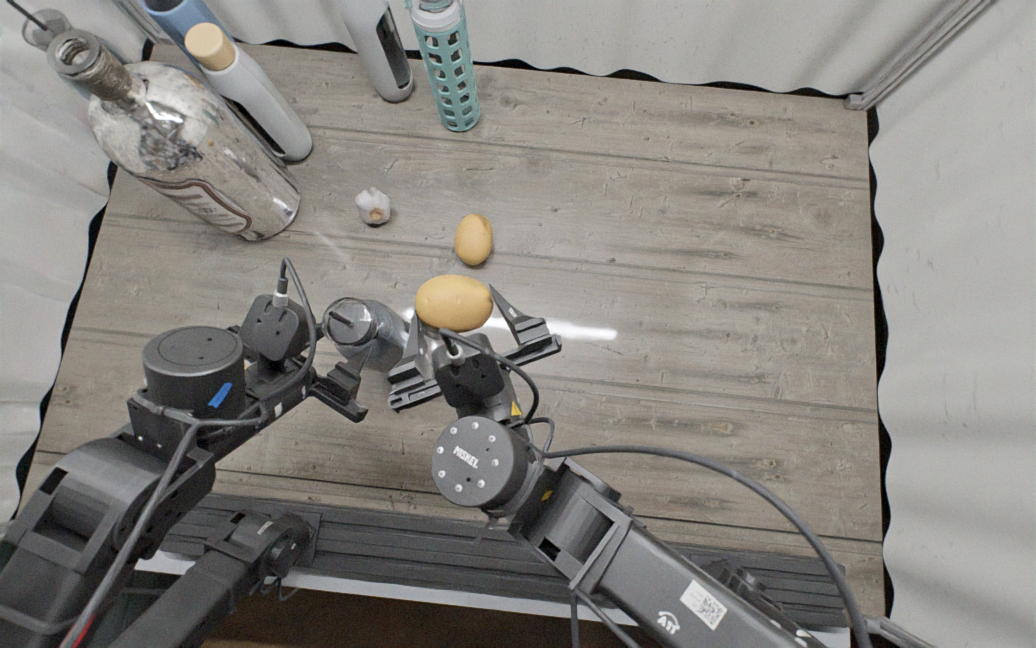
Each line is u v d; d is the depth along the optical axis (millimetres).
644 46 783
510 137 812
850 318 754
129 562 322
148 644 413
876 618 662
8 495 684
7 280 660
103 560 300
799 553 687
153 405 317
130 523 302
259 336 390
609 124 817
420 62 839
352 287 760
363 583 680
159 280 761
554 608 675
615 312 754
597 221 783
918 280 691
